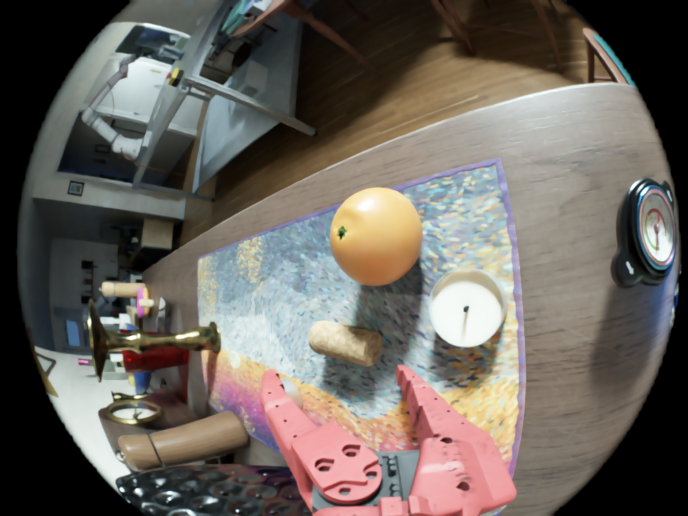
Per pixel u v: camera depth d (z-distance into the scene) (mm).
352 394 176
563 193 105
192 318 392
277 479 159
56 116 1331
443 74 1028
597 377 82
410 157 165
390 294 165
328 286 200
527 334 112
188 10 1506
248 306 271
